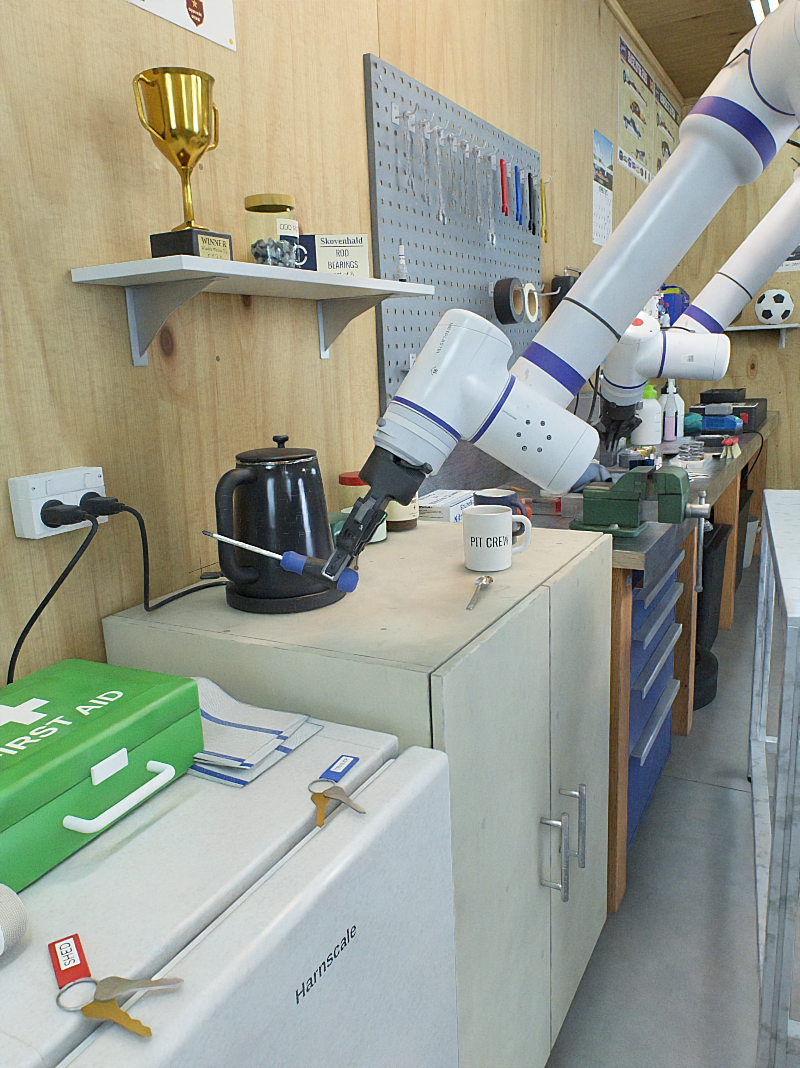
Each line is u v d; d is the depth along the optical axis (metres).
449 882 0.874
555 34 2.666
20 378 1.021
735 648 3.348
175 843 0.702
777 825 1.242
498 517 1.280
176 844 0.700
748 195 4.490
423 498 1.909
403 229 1.820
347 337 1.681
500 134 2.270
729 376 4.732
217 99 1.297
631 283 1.082
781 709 1.203
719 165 1.050
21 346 1.019
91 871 0.668
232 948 0.578
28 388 1.032
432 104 1.902
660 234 1.068
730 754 2.489
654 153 4.044
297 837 0.723
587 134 3.048
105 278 1.048
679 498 1.668
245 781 0.794
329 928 0.659
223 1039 0.546
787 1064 1.415
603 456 2.624
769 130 1.033
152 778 0.772
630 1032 1.496
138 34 1.149
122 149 1.138
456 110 2.016
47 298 1.048
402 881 0.772
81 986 0.544
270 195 1.236
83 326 1.100
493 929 1.096
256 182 1.395
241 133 1.353
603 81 3.186
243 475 1.092
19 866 0.639
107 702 0.777
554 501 2.015
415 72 1.859
